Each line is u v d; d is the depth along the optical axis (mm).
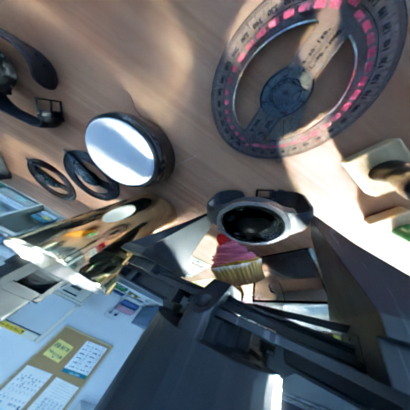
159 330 50
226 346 54
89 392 981
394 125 87
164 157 129
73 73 125
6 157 248
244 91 98
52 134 180
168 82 108
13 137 207
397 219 107
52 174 238
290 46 80
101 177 204
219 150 129
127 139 115
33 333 861
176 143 137
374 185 98
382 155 87
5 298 151
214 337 51
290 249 181
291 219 89
